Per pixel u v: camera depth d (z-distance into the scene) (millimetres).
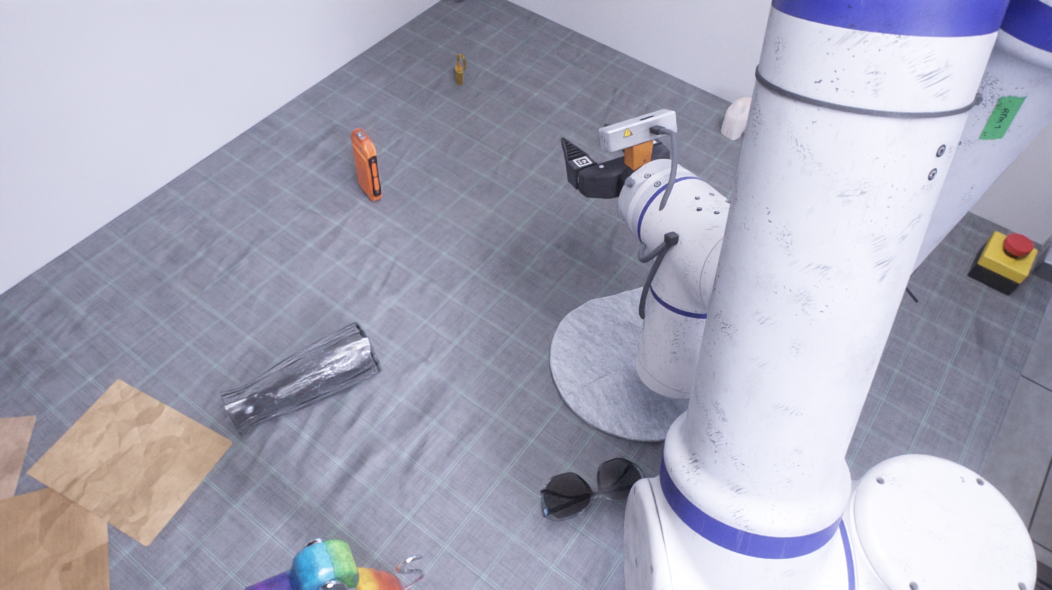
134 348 1095
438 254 1224
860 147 444
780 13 455
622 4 1495
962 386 1112
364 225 1256
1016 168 1234
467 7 1650
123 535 933
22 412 1027
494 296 1177
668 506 659
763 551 606
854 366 530
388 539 943
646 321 883
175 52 1177
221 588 900
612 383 1073
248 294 1161
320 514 958
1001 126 545
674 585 649
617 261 1230
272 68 1359
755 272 518
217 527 943
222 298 1155
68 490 961
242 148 1355
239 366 1084
